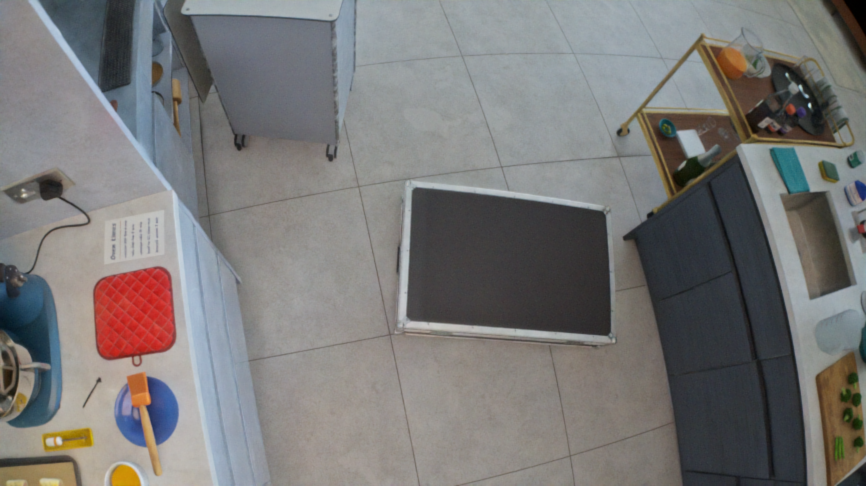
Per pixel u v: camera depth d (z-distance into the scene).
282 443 1.941
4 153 0.790
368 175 2.107
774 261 1.202
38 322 1.054
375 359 1.991
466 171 2.114
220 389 1.341
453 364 1.988
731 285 1.396
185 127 1.998
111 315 1.079
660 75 2.228
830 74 2.340
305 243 2.061
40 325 1.053
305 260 2.050
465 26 2.244
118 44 1.235
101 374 1.070
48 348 1.044
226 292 1.681
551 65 2.213
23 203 0.993
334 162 2.116
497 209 1.907
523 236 1.891
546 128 2.153
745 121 1.276
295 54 1.461
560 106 2.174
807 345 1.072
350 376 1.981
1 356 1.011
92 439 1.038
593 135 2.152
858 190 1.080
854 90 2.330
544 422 1.953
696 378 1.677
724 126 1.931
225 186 2.100
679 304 1.732
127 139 0.890
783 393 1.181
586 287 1.862
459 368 1.986
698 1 2.358
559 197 2.099
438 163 2.117
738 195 1.265
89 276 1.105
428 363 1.989
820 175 1.164
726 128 1.929
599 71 2.216
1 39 0.520
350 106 2.160
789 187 1.137
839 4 2.287
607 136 2.154
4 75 0.595
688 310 1.678
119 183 1.046
